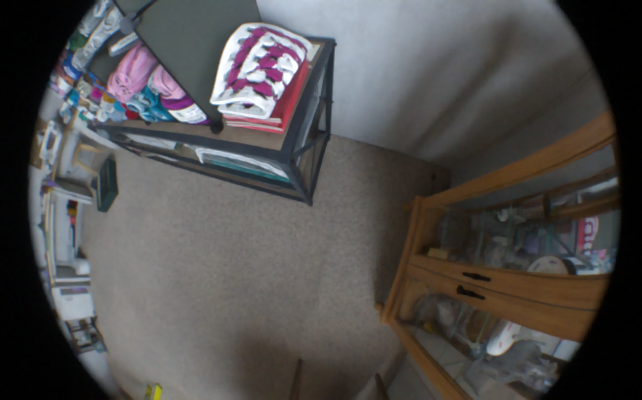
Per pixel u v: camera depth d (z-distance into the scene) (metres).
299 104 0.371
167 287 0.861
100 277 0.802
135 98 0.239
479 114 0.516
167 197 0.985
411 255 0.722
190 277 0.888
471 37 0.266
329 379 0.764
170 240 0.927
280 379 0.759
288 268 0.914
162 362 0.692
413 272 0.651
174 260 0.902
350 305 0.875
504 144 0.557
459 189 0.508
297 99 0.374
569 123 0.179
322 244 0.939
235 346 0.803
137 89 0.205
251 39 0.247
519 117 0.403
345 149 1.038
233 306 0.863
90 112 0.320
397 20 0.322
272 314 0.860
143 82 0.208
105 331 0.621
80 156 0.823
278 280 0.904
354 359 0.799
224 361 0.773
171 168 1.020
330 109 0.746
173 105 0.263
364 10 0.320
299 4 0.330
